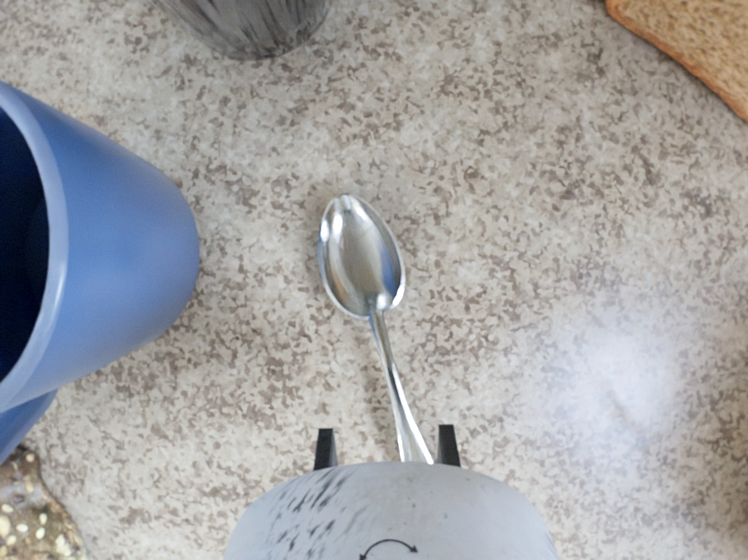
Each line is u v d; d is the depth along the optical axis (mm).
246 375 194
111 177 122
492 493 103
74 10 189
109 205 116
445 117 190
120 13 189
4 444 150
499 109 190
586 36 188
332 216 186
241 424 195
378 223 185
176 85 190
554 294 192
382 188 191
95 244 108
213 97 190
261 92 190
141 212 135
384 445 195
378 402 194
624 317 192
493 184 191
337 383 194
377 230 187
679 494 195
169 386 194
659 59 188
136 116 190
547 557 95
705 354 193
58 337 101
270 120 190
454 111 190
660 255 191
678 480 195
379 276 190
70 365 116
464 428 194
